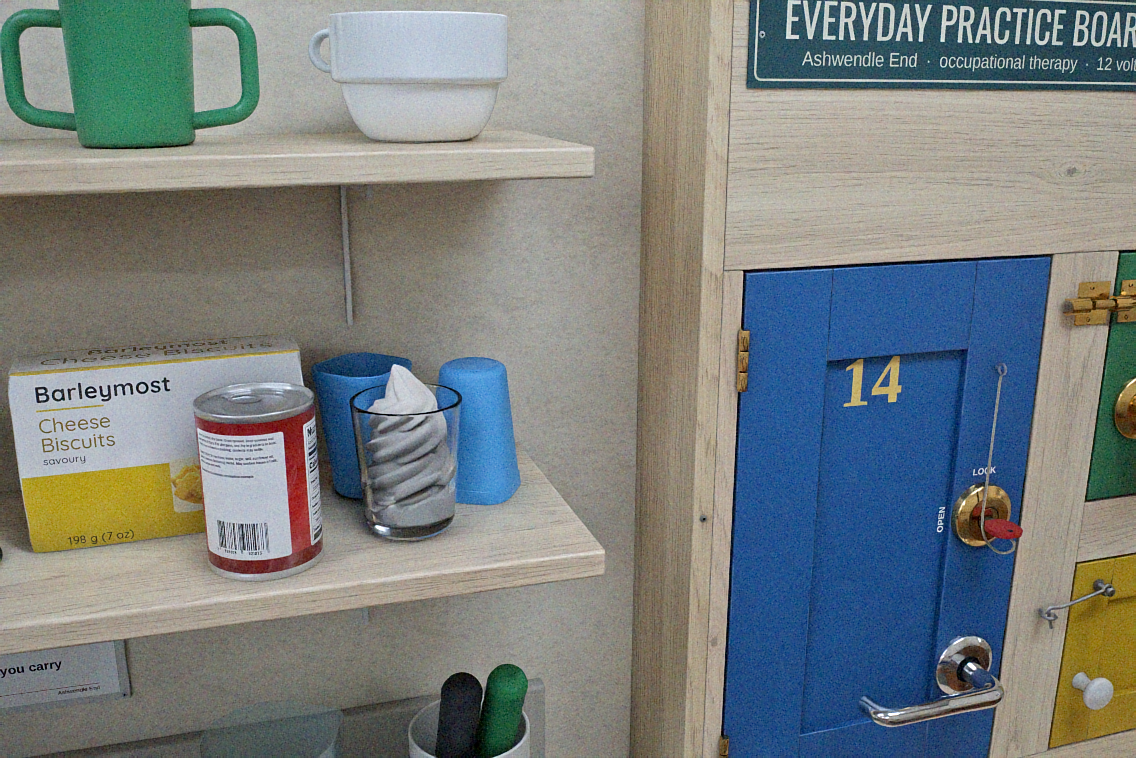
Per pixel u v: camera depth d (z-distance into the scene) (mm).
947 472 952
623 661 1049
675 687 943
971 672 982
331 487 847
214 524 689
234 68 809
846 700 985
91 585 683
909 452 934
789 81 802
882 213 857
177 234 827
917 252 876
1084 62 875
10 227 790
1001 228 895
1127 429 985
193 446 743
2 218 787
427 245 887
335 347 886
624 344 963
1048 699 1055
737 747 953
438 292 900
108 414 718
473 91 712
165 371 725
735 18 780
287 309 867
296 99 828
